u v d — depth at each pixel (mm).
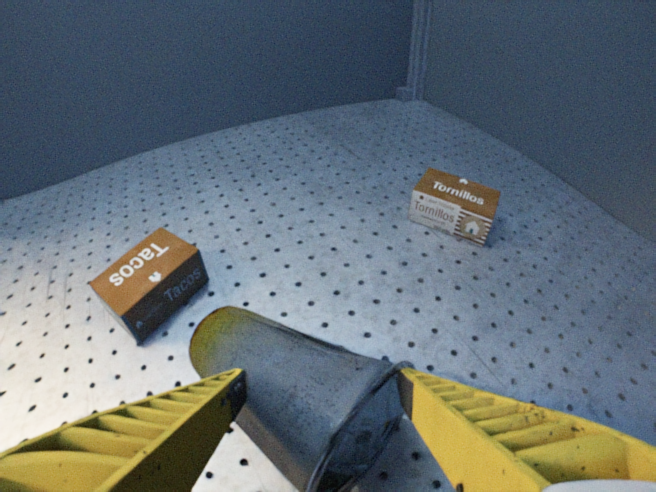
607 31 332
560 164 465
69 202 409
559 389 220
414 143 527
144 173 457
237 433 203
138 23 380
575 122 412
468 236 347
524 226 379
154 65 432
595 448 57
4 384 209
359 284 314
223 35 458
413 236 356
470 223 336
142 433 75
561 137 445
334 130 556
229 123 563
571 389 218
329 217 378
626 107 340
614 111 354
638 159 347
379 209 390
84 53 367
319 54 560
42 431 186
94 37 362
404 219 378
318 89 606
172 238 288
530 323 271
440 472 183
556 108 433
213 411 108
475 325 272
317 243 346
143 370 238
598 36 340
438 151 510
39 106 374
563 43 378
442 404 101
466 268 322
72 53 360
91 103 412
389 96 694
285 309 284
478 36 504
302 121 586
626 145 355
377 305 289
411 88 692
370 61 617
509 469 55
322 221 372
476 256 335
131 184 435
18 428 187
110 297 234
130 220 372
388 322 276
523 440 68
